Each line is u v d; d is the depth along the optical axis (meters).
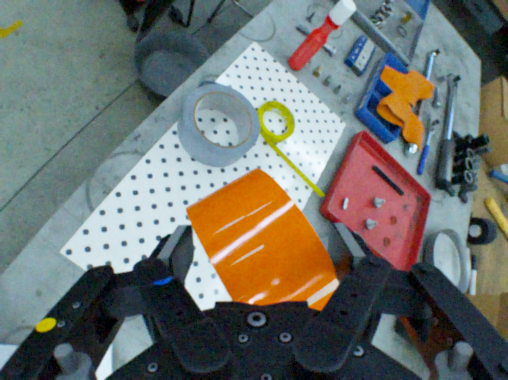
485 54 2.620
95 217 0.325
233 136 0.435
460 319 0.077
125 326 0.308
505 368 0.056
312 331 0.068
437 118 0.722
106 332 0.101
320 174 0.489
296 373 0.061
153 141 0.381
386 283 0.102
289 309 0.088
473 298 0.623
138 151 0.368
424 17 0.826
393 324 0.472
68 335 0.076
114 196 0.340
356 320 0.074
